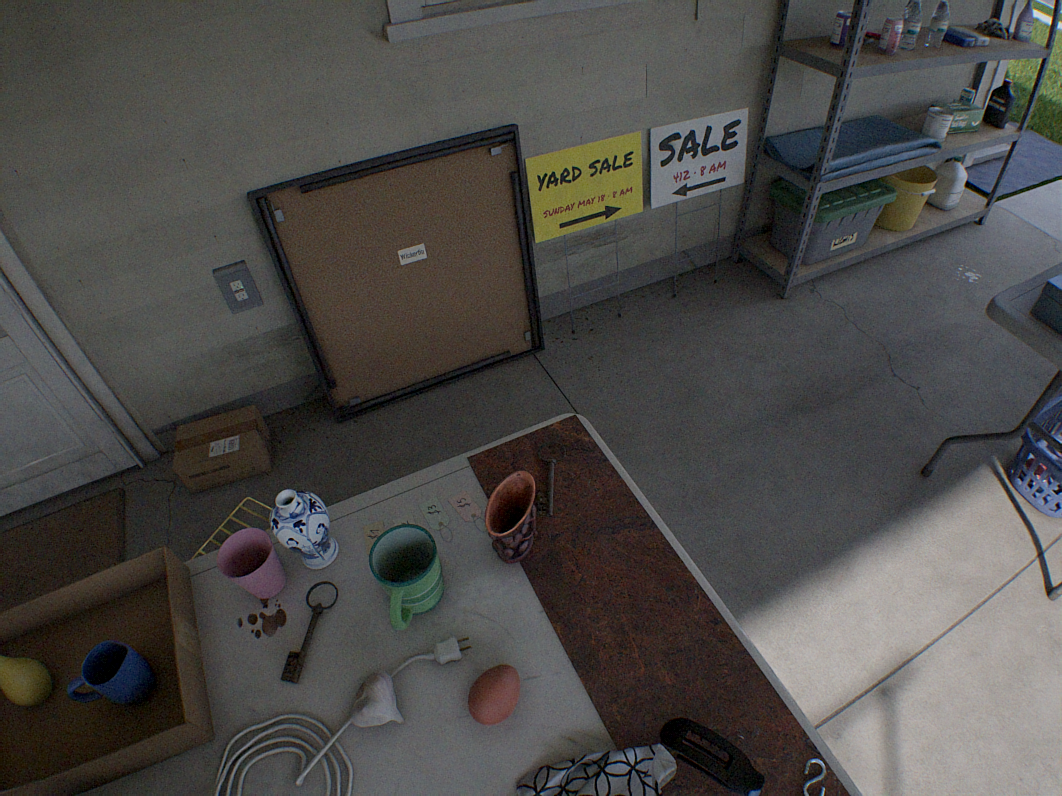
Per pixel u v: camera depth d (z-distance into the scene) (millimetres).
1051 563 1524
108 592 817
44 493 1859
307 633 783
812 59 1861
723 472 1840
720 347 2248
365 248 1806
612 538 872
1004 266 2550
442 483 962
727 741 630
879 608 1494
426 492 951
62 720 702
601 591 815
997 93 2386
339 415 2058
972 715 1275
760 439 1923
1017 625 1414
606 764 642
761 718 684
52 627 798
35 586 1644
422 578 734
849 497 1744
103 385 1743
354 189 1698
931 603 1488
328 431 2057
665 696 712
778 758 650
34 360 1568
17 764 652
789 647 1445
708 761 616
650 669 737
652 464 1877
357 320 1922
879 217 2603
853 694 1348
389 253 1847
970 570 1541
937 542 1612
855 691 1353
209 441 1865
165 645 780
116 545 1747
